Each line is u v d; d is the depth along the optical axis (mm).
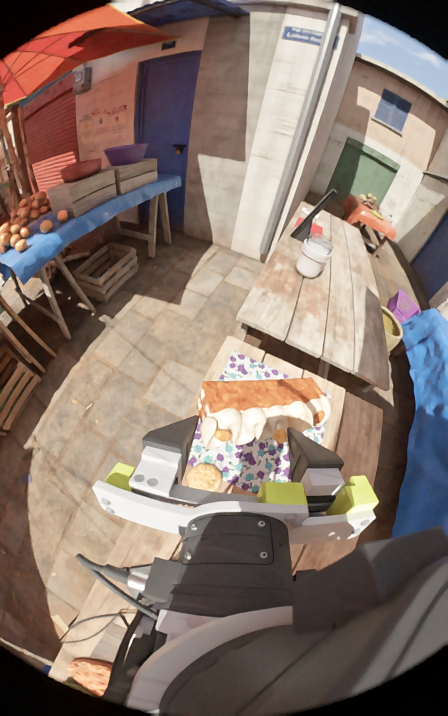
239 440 164
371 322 649
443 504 467
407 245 3628
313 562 276
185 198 1739
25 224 769
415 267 3306
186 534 73
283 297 622
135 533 282
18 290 1131
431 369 1024
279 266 713
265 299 603
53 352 1127
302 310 606
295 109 733
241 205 1622
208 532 66
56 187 686
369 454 426
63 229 770
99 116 968
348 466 407
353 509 78
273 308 589
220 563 50
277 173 1254
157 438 117
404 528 597
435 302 2430
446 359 911
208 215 1828
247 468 387
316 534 79
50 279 1481
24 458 789
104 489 83
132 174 989
